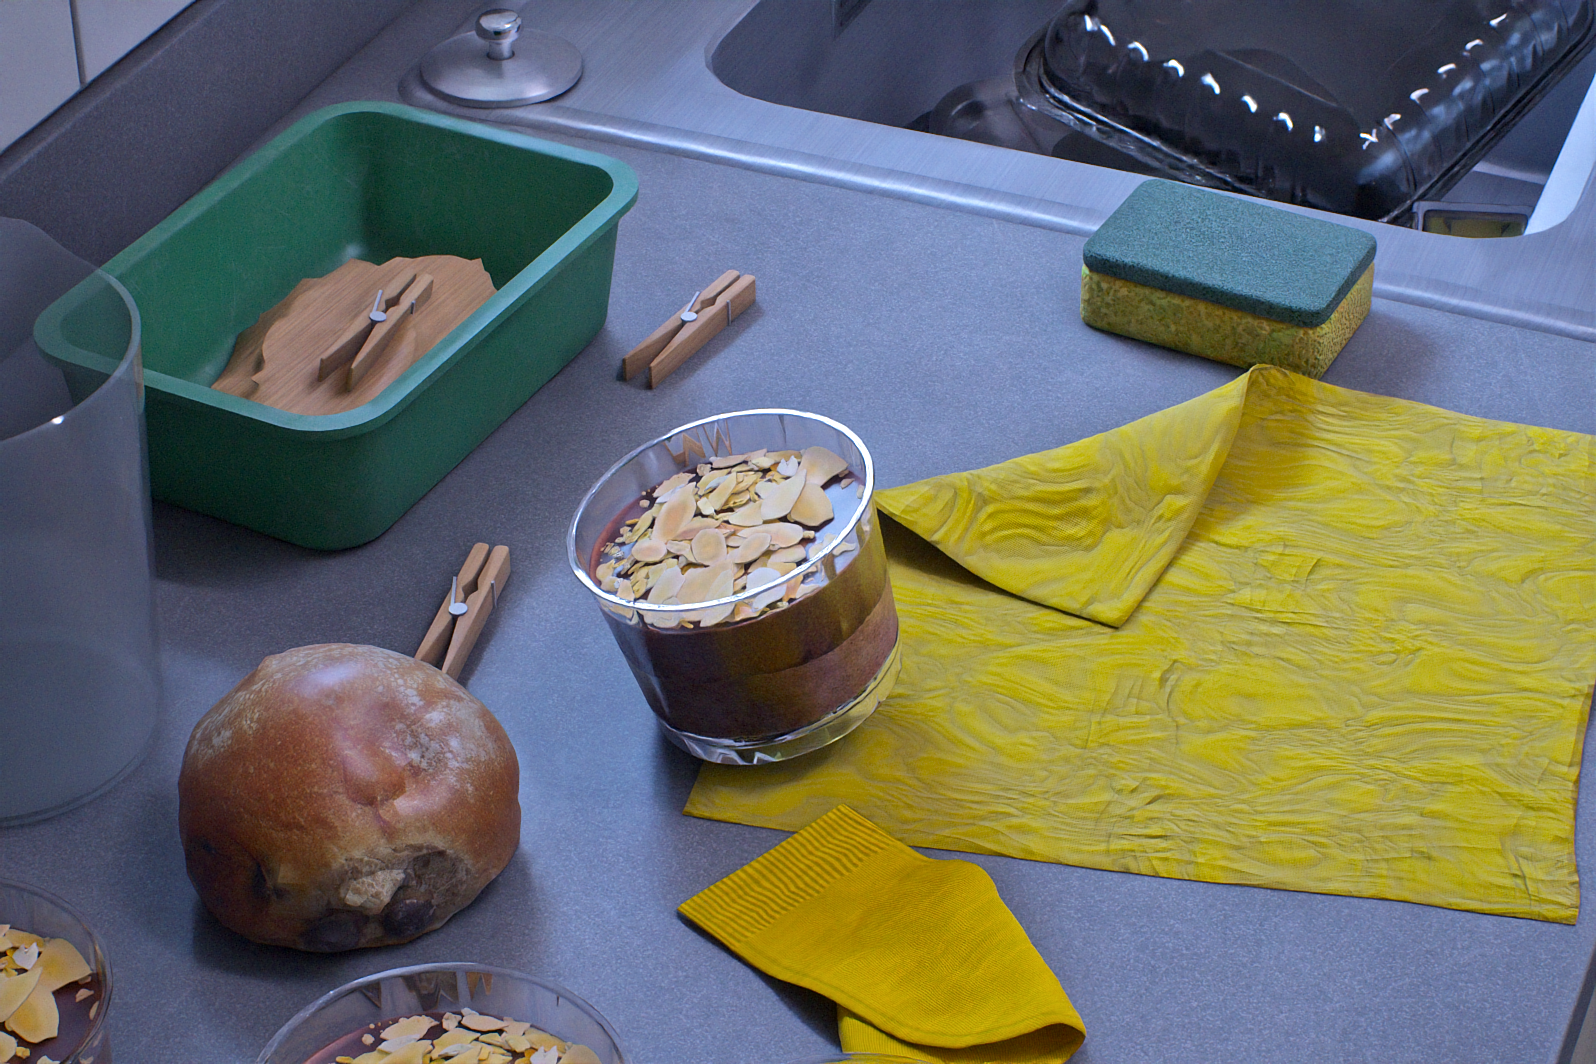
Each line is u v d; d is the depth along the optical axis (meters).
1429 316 1.204
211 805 0.914
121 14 1.217
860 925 0.927
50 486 1.119
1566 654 1.032
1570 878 0.945
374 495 1.072
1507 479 1.115
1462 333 1.194
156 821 0.972
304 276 1.215
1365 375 1.170
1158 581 1.068
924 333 1.195
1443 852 0.955
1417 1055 0.886
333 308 1.159
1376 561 1.076
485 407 1.123
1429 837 0.961
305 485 1.061
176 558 1.083
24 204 1.174
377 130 1.217
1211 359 1.178
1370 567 1.073
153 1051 0.891
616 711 1.015
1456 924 0.930
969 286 1.222
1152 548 1.080
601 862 0.956
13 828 0.969
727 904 0.937
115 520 1.102
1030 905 0.939
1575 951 0.919
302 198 1.206
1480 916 0.932
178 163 1.269
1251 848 0.958
